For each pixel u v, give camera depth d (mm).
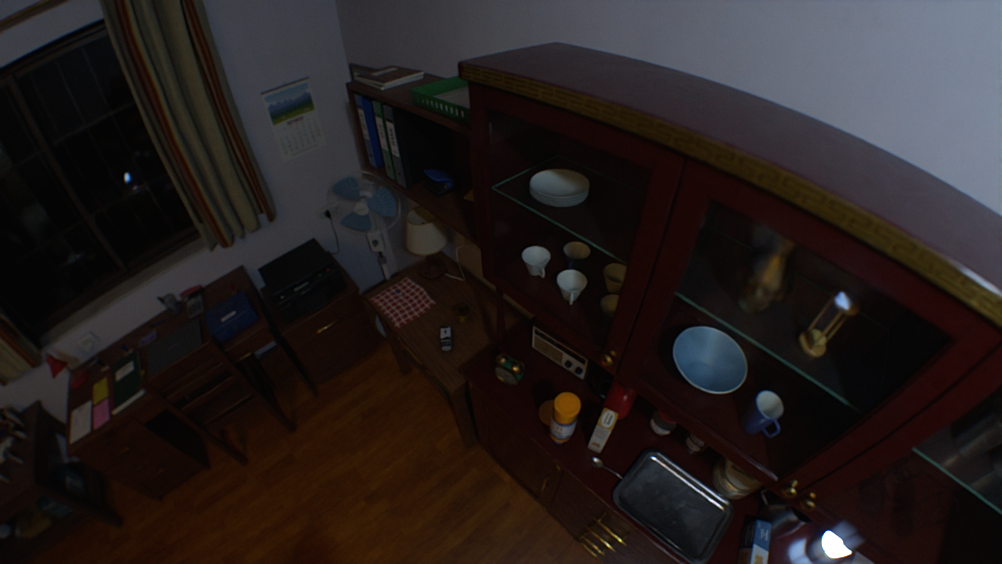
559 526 1661
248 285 1877
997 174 339
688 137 468
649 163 549
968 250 279
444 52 1265
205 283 1885
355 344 2254
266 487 1740
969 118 348
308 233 2273
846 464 481
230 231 1796
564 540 1608
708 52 658
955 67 334
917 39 363
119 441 1255
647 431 1185
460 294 1861
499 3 975
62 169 1138
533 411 1260
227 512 1601
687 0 628
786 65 558
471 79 729
